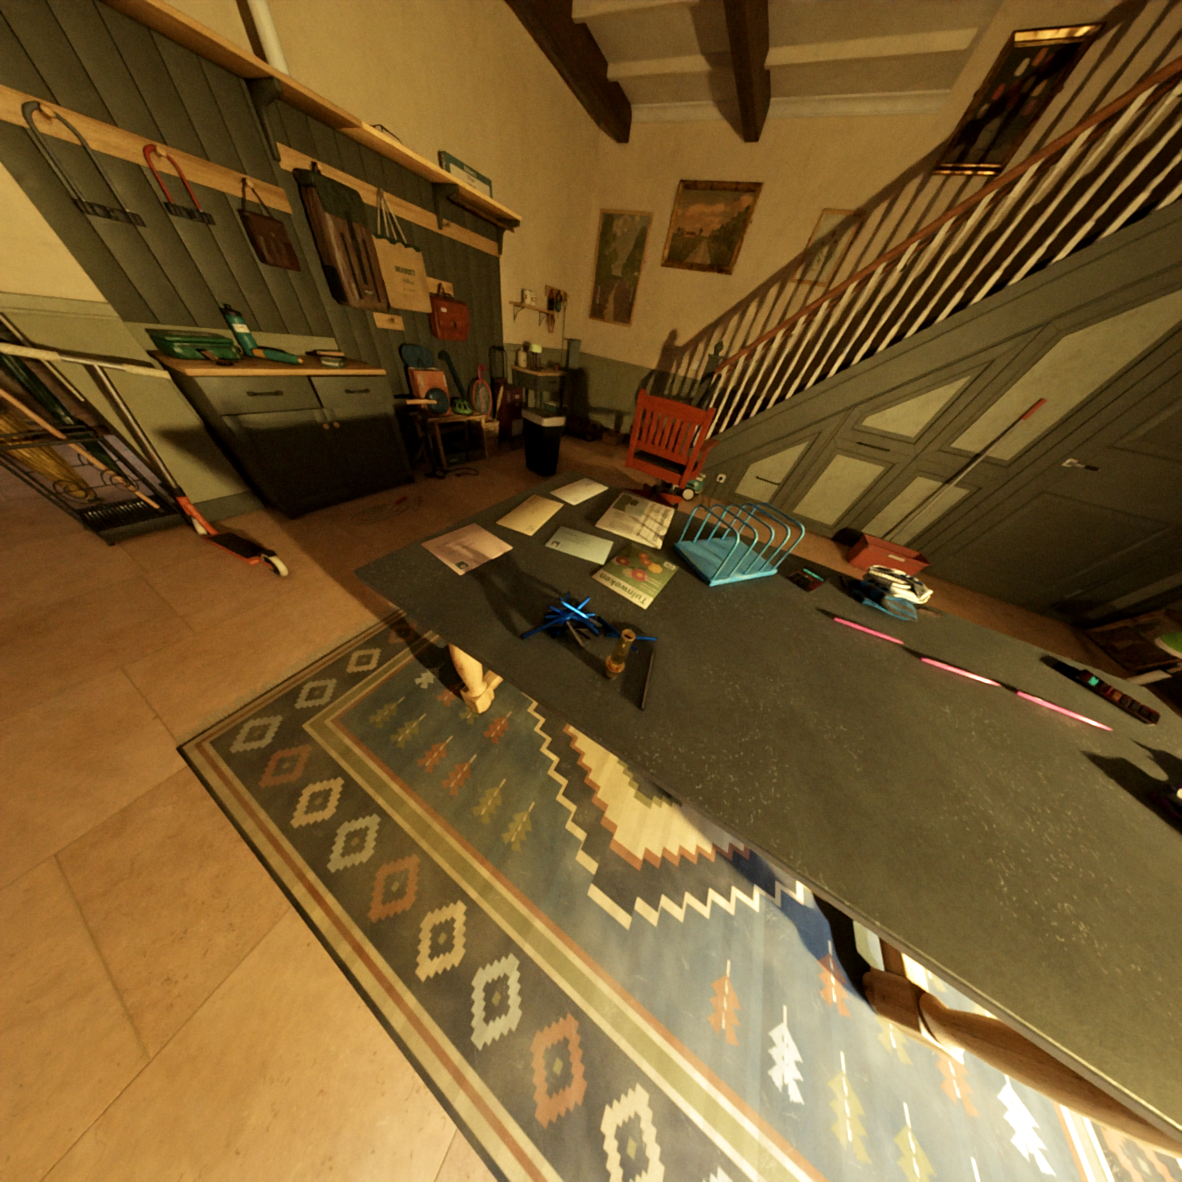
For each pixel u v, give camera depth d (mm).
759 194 2488
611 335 3653
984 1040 543
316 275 1637
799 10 1634
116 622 1138
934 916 302
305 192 1423
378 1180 498
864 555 2412
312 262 1603
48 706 909
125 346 1214
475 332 2589
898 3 1518
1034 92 1781
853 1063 656
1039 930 307
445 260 2141
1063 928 311
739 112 2320
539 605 543
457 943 693
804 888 868
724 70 1987
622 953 721
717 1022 668
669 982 700
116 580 1275
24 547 1326
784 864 317
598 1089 587
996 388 1878
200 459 1521
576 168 2725
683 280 3042
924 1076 658
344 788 871
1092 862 365
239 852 748
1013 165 1934
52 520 1470
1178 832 412
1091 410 1754
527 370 3042
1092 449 1829
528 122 2211
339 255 1556
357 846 786
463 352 2577
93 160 1039
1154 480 1782
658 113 2515
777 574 763
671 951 736
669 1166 542
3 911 632
